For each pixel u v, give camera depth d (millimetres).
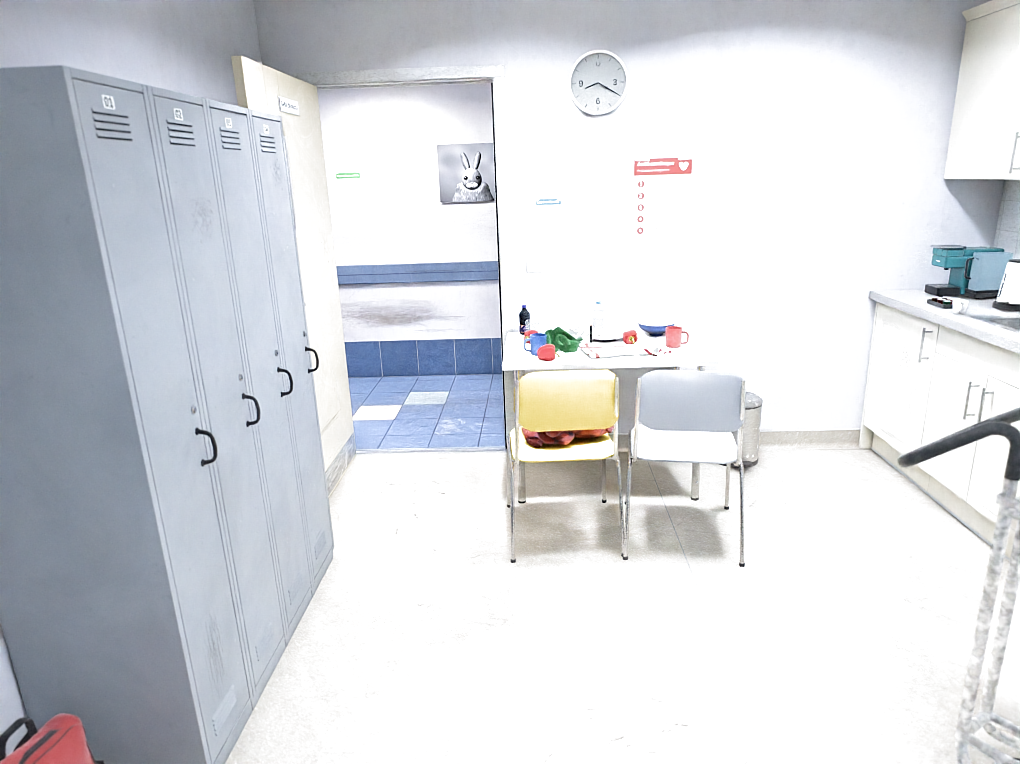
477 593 2703
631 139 3541
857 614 2498
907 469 3563
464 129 5148
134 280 1545
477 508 3396
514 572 2837
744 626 2454
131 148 1545
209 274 1899
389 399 5132
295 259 2579
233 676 1988
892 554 2873
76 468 1578
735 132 3517
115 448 1560
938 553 2869
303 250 3245
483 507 3404
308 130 3358
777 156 3545
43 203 1404
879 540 2984
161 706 1770
